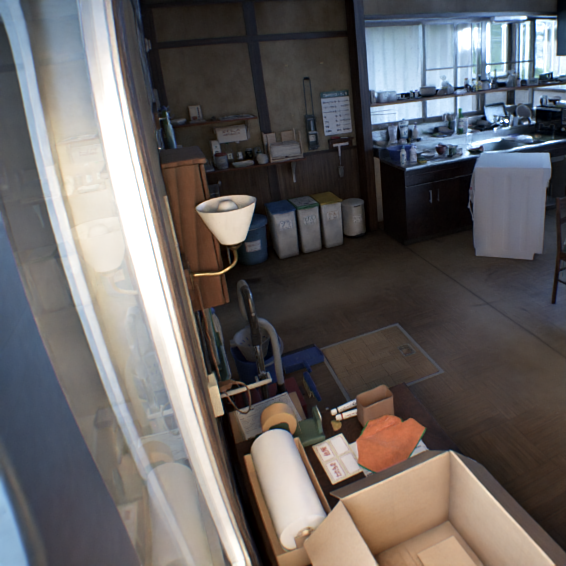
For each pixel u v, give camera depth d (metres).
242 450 1.437
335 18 4.603
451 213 4.790
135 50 1.029
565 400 2.530
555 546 0.867
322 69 4.691
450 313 3.465
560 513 1.855
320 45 4.616
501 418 2.451
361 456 1.362
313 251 4.763
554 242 4.565
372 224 5.192
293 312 3.638
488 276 3.982
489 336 3.159
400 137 5.182
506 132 5.498
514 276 3.951
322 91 4.753
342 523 0.913
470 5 4.942
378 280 4.046
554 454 2.182
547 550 0.810
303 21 4.484
